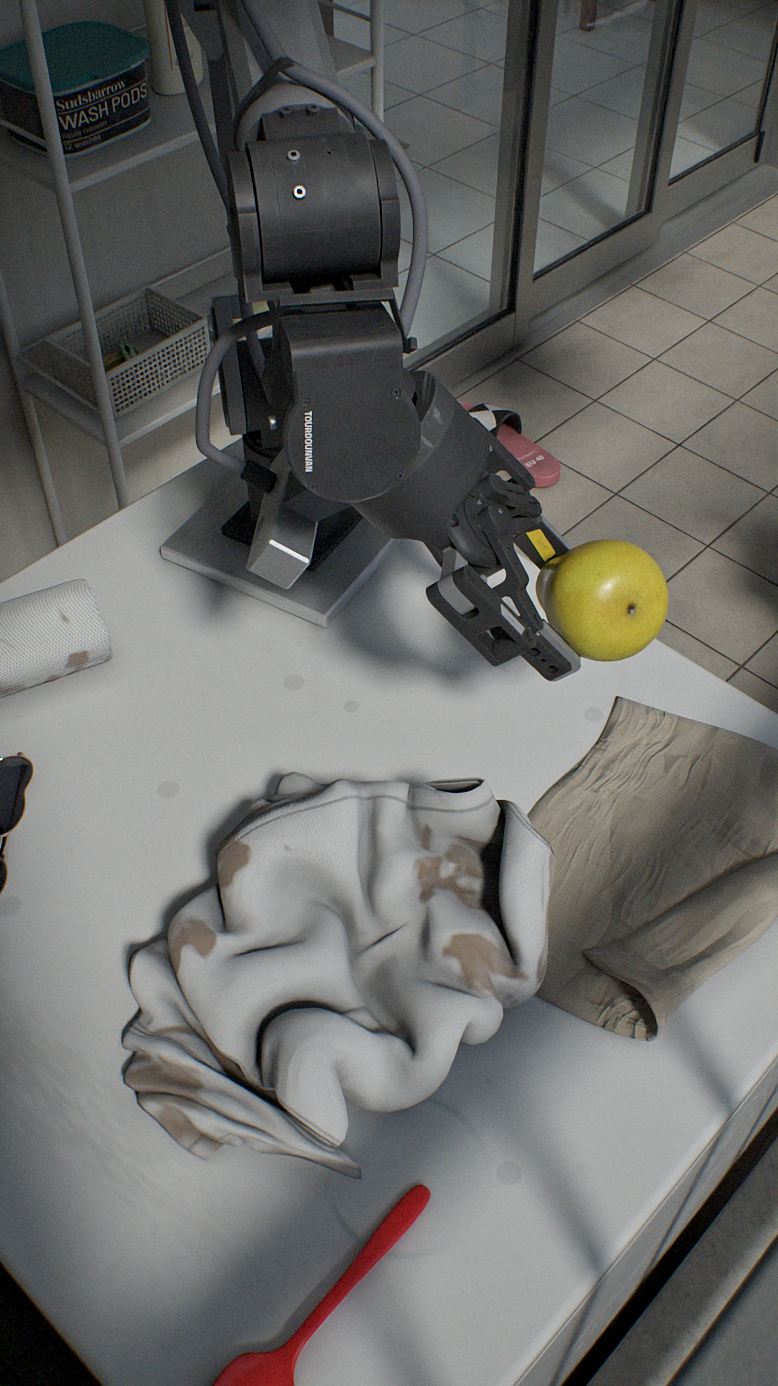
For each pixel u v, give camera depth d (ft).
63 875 2.388
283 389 1.787
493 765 2.582
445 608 2.031
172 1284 1.901
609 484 7.516
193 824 2.472
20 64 4.287
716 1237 2.902
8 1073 2.122
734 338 8.584
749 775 2.569
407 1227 1.950
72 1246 1.935
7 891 2.362
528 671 2.756
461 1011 1.985
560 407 8.018
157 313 5.733
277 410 1.798
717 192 9.963
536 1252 1.943
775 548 7.165
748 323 8.713
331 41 5.114
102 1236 1.946
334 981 2.068
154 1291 1.893
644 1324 2.772
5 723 2.634
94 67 4.271
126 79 4.369
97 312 5.322
